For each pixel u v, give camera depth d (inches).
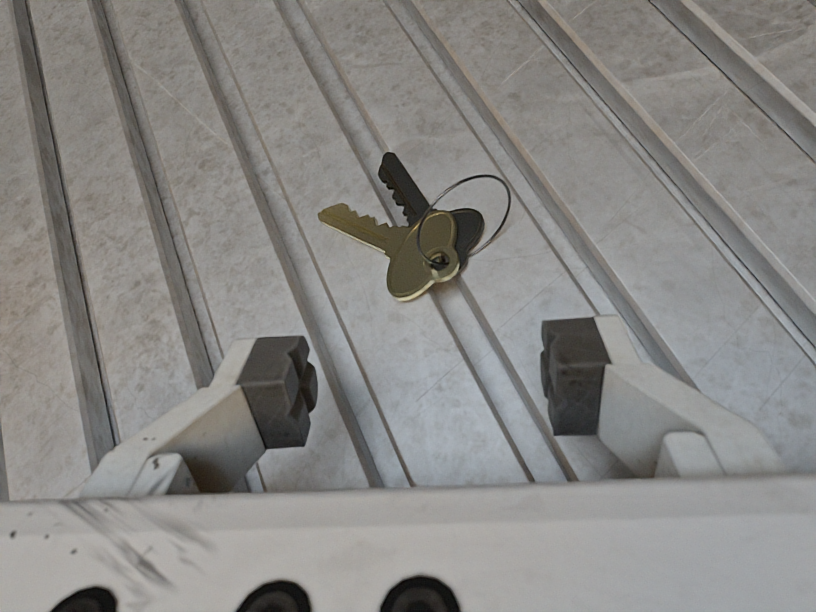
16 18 10.00
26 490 6.29
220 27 8.66
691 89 6.56
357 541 2.39
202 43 9.32
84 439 6.39
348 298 6.41
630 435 3.69
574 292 5.90
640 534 2.27
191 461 3.69
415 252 6.21
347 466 5.68
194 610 2.22
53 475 6.29
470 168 6.75
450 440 5.57
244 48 8.37
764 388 5.18
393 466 6.05
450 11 7.82
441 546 2.32
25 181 8.22
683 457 2.93
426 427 5.67
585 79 7.50
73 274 7.73
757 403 5.15
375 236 6.46
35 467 6.38
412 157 6.99
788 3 6.75
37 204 7.98
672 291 5.70
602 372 3.73
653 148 6.68
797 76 6.35
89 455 6.31
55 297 7.27
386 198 7.40
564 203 6.33
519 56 7.26
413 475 5.51
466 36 7.58
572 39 7.27
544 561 2.22
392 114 7.31
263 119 7.74
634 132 6.91
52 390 6.73
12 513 2.76
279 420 4.14
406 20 8.58
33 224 7.85
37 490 6.26
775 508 2.30
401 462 5.62
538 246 6.18
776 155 6.04
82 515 2.70
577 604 2.07
